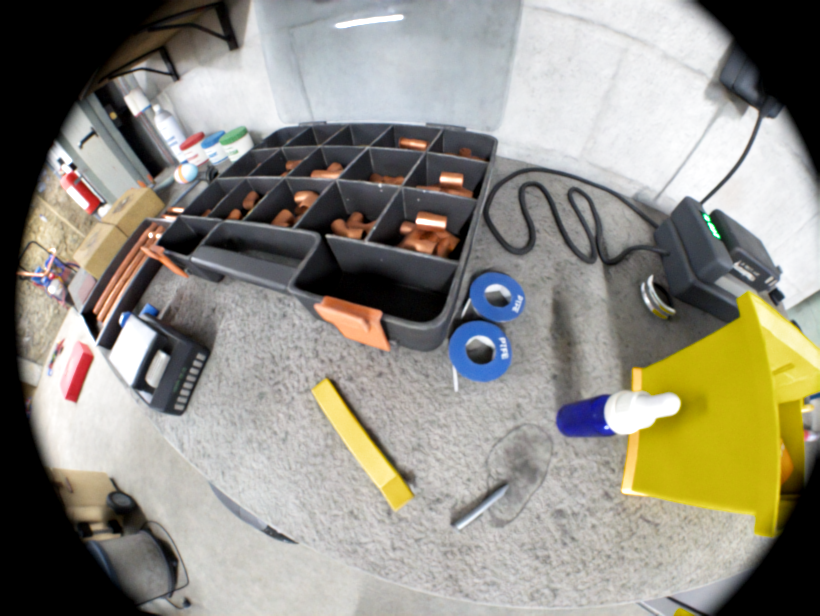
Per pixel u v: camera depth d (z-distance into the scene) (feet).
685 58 0.373
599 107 0.752
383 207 0.819
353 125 1.021
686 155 0.705
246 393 0.586
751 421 0.202
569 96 0.769
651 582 0.304
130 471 2.117
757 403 0.201
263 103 1.106
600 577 0.348
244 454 0.508
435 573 0.394
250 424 0.547
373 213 0.859
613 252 0.831
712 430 0.283
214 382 0.595
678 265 0.699
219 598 1.477
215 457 0.494
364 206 0.838
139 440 2.416
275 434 0.540
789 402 0.343
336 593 1.820
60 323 3.381
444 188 0.870
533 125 0.958
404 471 0.511
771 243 0.683
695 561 0.295
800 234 0.487
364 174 0.913
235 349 0.648
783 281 0.761
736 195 0.671
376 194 0.772
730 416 0.252
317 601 1.734
